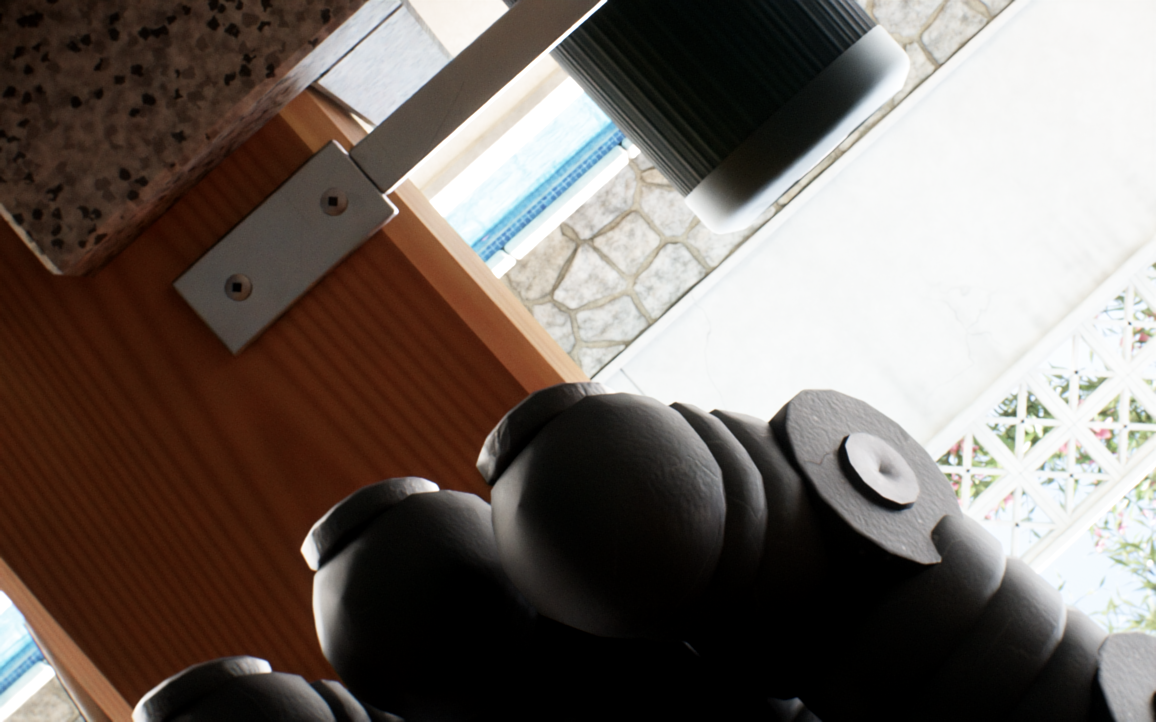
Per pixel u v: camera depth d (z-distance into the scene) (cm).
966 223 959.6
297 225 56.5
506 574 14.3
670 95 66.8
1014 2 960.9
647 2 66.3
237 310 56.4
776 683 14.6
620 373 957.7
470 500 14.8
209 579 56.4
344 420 56.6
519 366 56.9
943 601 14.1
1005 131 962.0
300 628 56.3
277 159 57.1
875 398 955.3
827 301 958.4
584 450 13.3
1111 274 957.2
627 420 13.6
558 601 13.4
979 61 964.1
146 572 56.4
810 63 66.2
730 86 66.1
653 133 67.8
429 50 65.1
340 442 56.6
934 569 14.2
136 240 57.0
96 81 53.8
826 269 959.3
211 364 56.8
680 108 66.8
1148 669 14.6
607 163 863.4
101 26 53.9
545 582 13.3
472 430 56.6
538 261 957.6
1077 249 958.1
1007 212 959.6
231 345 56.3
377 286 56.8
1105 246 958.0
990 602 14.3
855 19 67.8
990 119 962.4
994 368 955.3
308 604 56.3
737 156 66.5
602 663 14.9
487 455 13.8
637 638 15.0
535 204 865.4
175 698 14.6
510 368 56.7
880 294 958.2
